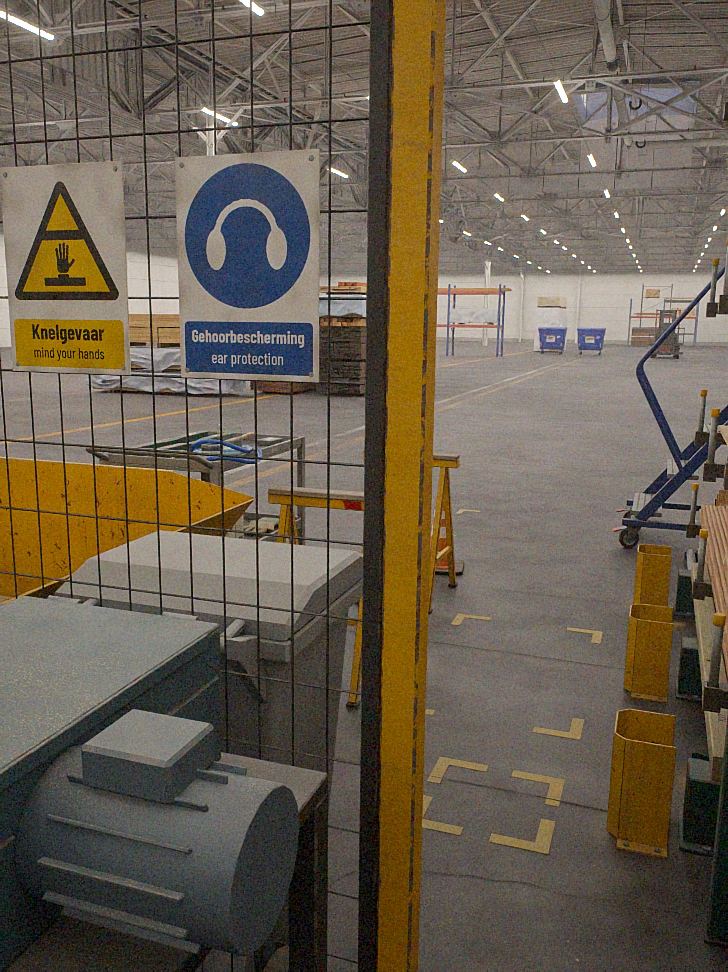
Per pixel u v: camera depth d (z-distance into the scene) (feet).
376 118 3.211
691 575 13.253
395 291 3.263
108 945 2.518
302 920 3.522
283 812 2.478
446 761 8.911
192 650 3.235
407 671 3.536
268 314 3.522
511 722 9.814
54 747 2.507
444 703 10.283
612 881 7.025
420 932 6.407
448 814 7.955
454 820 7.860
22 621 3.456
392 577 3.483
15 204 3.839
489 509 21.137
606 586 14.999
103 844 2.320
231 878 2.191
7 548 8.954
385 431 3.392
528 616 13.399
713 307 12.736
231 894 2.189
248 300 3.541
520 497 22.663
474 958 6.151
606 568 16.115
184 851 2.224
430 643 12.211
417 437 3.339
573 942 6.324
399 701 3.574
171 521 8.207
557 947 6.271
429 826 7.754
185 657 3.189
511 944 6.295
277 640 4.690
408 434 3.349
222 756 3.621
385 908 3.783
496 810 8.031
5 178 3.832
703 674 9.180
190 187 3.537
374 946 3.897
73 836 2.353
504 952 6.214
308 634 4.929
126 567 5.282
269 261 3.479
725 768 6.068
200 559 5.430
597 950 6.246
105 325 3.795
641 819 7.477
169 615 3.544
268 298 3.509
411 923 3.766
